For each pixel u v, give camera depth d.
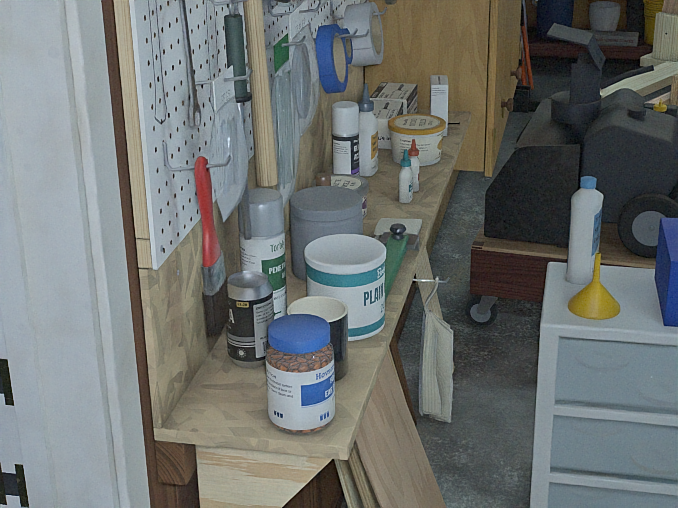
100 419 1.343
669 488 2.607
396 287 1.861
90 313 1.288
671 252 2.470
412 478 2.613
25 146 1.222
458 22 2.645
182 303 1.543
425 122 2.383
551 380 2.561
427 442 3.150
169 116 1.411
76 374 1.324
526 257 3.565
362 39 2.180
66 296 1.286
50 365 1.327
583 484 2.649
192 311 1.586
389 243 1.936
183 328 1.554
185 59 1.451
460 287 4.013
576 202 2.617
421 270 3.352
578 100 3.576
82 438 1.359
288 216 2.072
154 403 1.483
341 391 1.573
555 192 3.503
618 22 6.575
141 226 1.386
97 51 1.217
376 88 2.746
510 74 3.171
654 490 2.617
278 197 1.669
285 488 1.545
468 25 2.643
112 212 1.286
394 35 2.687
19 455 1.388
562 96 3.656
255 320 1.599
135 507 1.419
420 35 2.675
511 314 3.824
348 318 1.688
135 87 1.317
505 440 3.152
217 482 1.564
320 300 1.618
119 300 1.323
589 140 3.462
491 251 3.593
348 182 2.128
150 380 1.471
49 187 1.236
